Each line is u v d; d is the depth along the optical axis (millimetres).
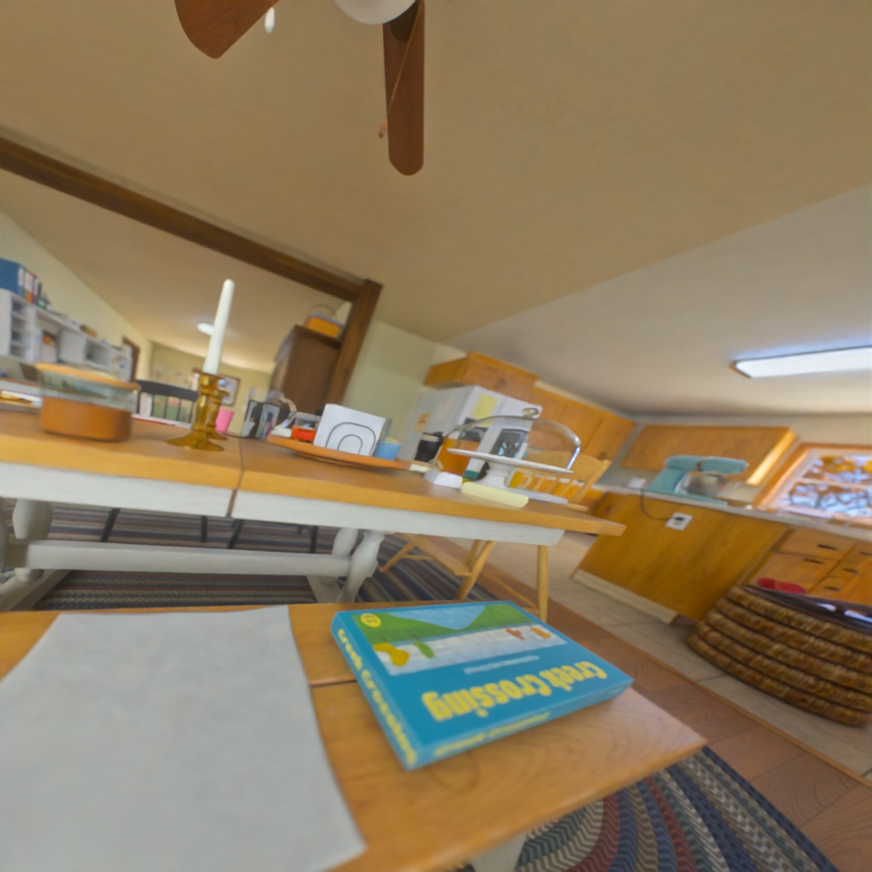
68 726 251
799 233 1238
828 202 1102
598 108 966
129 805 210
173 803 216
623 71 870
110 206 1816
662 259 1510
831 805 724
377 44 920
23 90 1301
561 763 310
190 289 3104
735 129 949
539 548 1163
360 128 1175
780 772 791
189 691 304
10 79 1264
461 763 289
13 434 285
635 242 1442
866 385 2305
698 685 1106
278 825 216
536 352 2925
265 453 595
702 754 792
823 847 622
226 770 243
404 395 3312
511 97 983
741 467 1591
